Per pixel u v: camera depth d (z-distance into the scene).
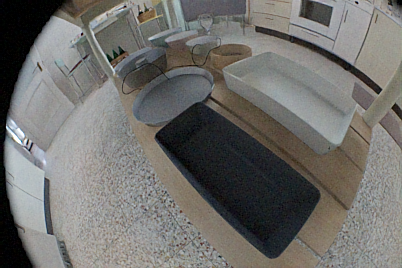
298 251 0.175
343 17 0.470
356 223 0.357
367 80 0.770
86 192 0.473
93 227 0.389
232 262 0.176
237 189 0.229
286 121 0.263
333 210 0.198
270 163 0.201
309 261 0.163
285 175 0.191
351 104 0.263
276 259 0.173
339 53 0.799
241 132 0.205
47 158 0.661
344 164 0.237
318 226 0.189
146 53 0.446
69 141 0.693
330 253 0.327
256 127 0.289
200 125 0.282
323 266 0.308
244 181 0.235
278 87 0.347
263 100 0.273
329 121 0.286
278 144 0.268
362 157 0.239
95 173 0.525
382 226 0.312
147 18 0.927
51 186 0.483
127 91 0.419
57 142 0.744
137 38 1.299
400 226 0.264
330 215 0.195
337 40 0.712
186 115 0.238
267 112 0.294
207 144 0.273
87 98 1.012
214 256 0.368
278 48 1.026
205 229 0.203
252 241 0.138
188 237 0.399
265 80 0.364
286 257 0.172
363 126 0.282
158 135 0.215
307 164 0.244
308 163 0.245
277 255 0.124
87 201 0.450
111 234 0.386
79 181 0.505
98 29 0.527
